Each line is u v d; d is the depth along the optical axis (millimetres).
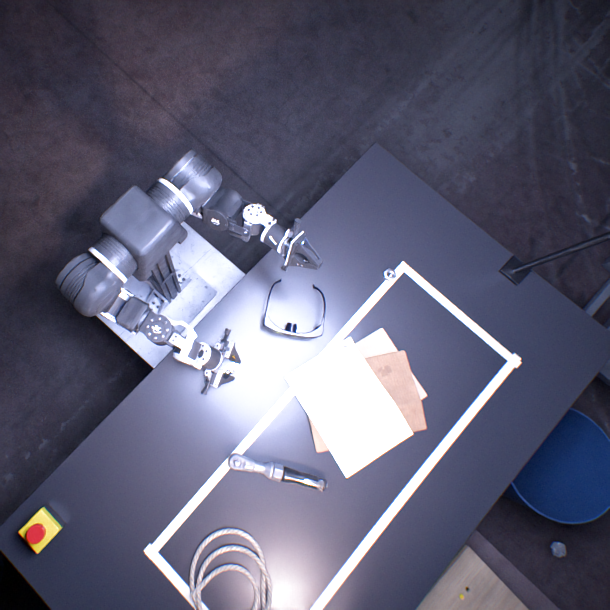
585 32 2526
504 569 1455
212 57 2458
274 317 1381
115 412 1316
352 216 1451
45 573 1231
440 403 1340
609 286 2091
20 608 1919
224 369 1346
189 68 2441
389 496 1287
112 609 1218
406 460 1307
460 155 2371
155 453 1296
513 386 1355
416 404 1320
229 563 1244
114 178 2307
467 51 2493
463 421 1331
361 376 1341
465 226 1452
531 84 2460
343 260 1421
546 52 2499
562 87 2459
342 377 1339
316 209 1454
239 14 2513
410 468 1303
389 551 1259
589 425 1654
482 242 1442
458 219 1456
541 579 1984
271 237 1168
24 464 2028
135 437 1303
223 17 2508
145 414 1316
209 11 2513
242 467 1260
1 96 2384
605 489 1623
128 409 1318
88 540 1248
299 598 1232
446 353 1370
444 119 2411
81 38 2462
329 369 1343
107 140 2348
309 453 1304
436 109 2421
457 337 1380
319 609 1228
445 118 2412
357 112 2410
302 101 2416
